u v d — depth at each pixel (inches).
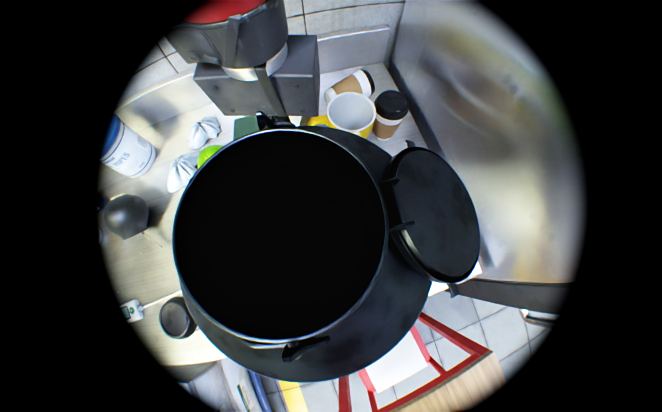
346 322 4.72
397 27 18.83
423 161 5.88
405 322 5.42
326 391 40.64
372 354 5.20
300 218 16.83
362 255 16.13
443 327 23.48
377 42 19.02
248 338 3.03
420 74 17.31
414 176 5.42
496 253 14.79
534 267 11.58
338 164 4.69
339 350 4.88
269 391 40.27
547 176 9.49
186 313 10.90
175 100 17.83
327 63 19.86
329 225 16.72
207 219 4.41
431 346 43.43
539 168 9.84
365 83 17.97
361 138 7.03
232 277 9.09
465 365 15.45
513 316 45.00
